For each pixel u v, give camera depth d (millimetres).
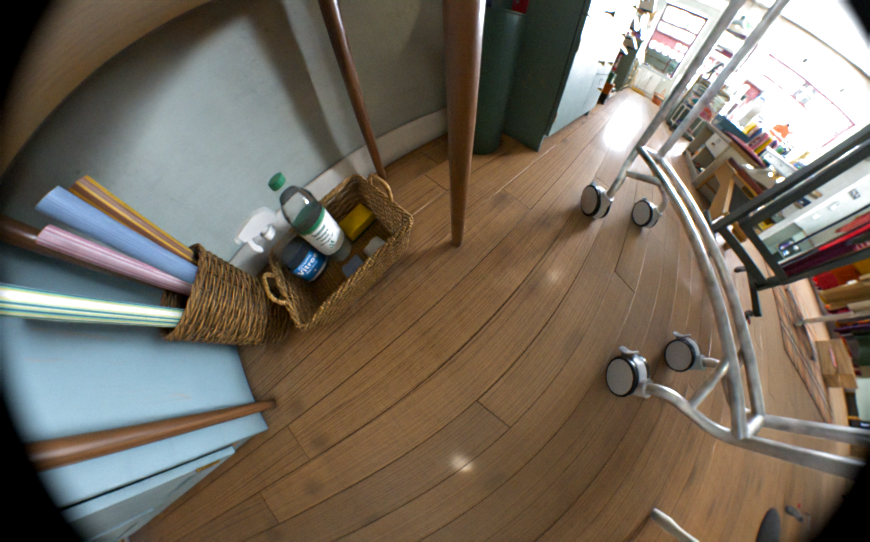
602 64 423
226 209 287
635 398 268
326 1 128
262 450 202
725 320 112
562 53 323
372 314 420
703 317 324
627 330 364
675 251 466
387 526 150
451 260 480
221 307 188
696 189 687
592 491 163
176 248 137
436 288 449
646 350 326
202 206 225
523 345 381
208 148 181
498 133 598
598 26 245
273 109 254
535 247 492
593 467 200
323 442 255
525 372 352
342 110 395
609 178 639
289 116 297
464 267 471
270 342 323
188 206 193
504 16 228
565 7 208
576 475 198
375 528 143
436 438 285
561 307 415
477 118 526
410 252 491
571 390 316
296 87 259
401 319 416
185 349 170
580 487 178
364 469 232
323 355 366
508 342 387
